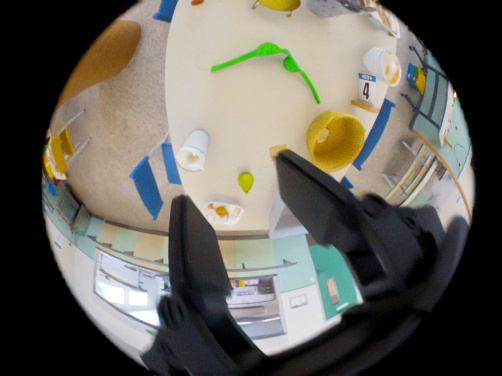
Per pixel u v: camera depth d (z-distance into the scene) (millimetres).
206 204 595
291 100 354
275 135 439
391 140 1233
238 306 5192
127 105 640
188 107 326
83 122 431
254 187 612
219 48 219
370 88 252
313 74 291
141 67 470
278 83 313
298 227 784
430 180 1999
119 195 1342
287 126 418
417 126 852
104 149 806
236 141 438
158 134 928
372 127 444
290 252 2372
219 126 390
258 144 457
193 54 215
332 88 321
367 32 122
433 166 802
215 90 307
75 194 1003
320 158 491
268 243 2454
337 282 1927
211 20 145
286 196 68
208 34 179
